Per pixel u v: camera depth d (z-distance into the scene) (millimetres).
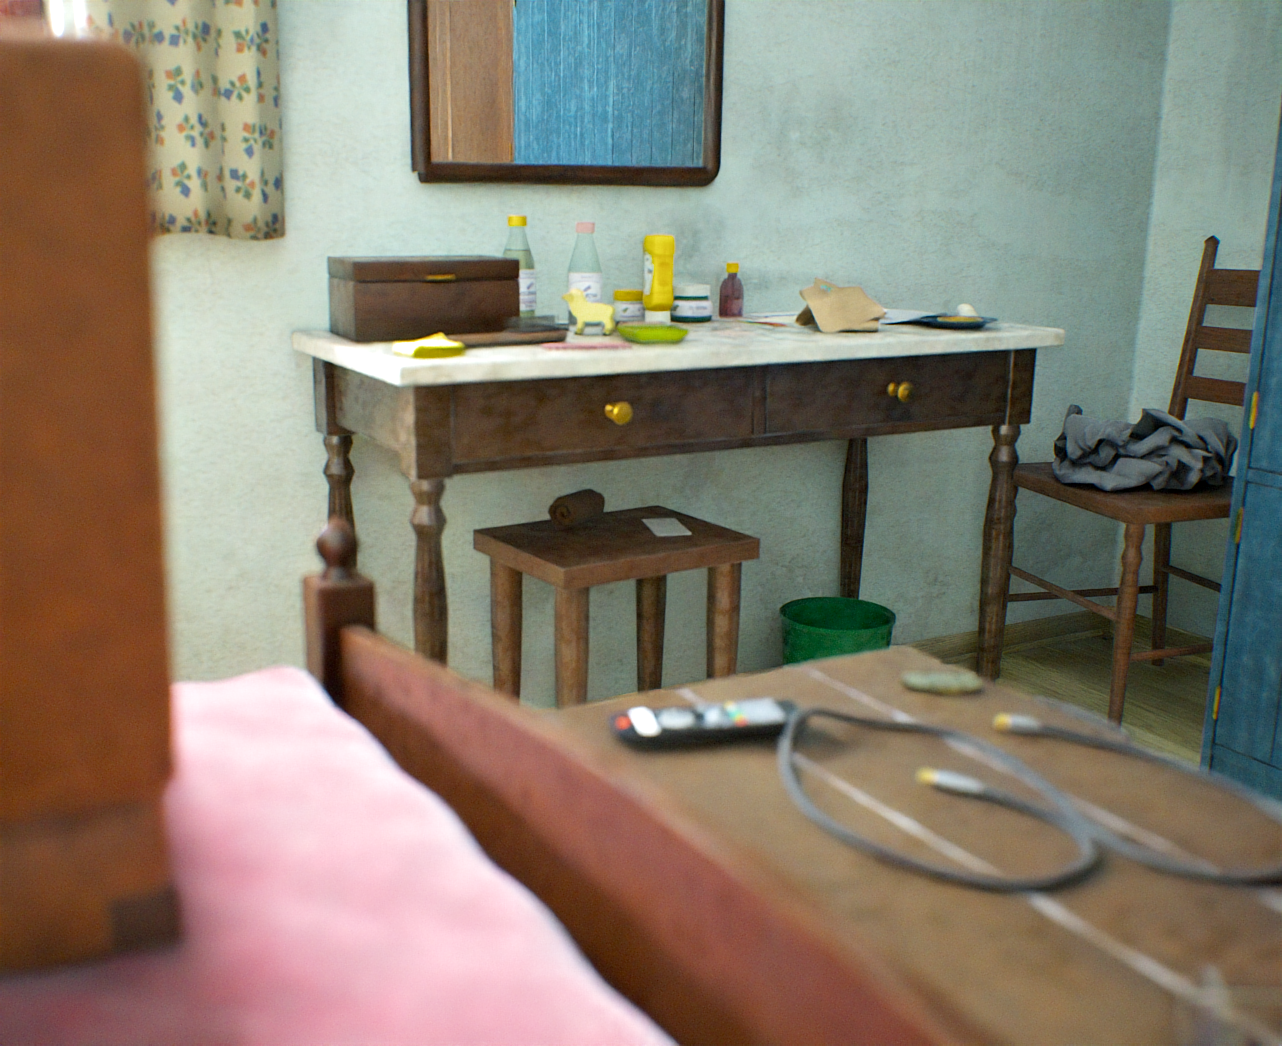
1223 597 2206
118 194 614
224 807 1008
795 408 2057
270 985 784
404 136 2151
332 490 2159
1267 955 833
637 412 1929
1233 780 2233
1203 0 2788
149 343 645
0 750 694
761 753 1131
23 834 766
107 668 700
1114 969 817
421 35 2093
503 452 1845
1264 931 860
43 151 595
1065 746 1150
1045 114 2754
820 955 665
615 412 1874
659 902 805
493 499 2364
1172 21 2855
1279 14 2647
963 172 2688
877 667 1340
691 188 2412
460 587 2370
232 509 2152
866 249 2619
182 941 828
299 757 1091
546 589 2452
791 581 2711
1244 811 1030
